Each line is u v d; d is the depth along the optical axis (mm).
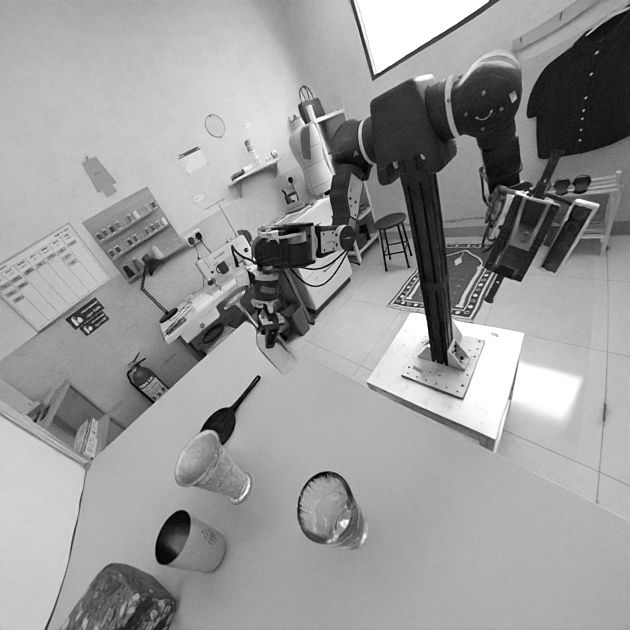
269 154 2182
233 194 2038
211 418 676
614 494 608
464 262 1897
